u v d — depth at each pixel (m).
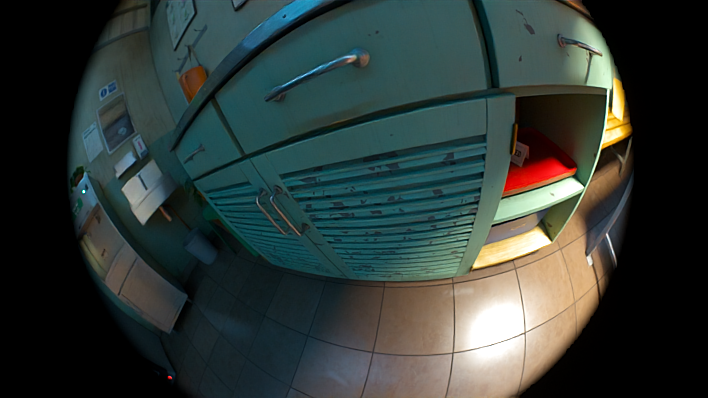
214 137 0.306
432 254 0.378
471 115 0.177
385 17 0.138
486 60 0.143
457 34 0.127
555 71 0.088
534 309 0.196
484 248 0.467
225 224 0.866
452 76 0.158
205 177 0.426
